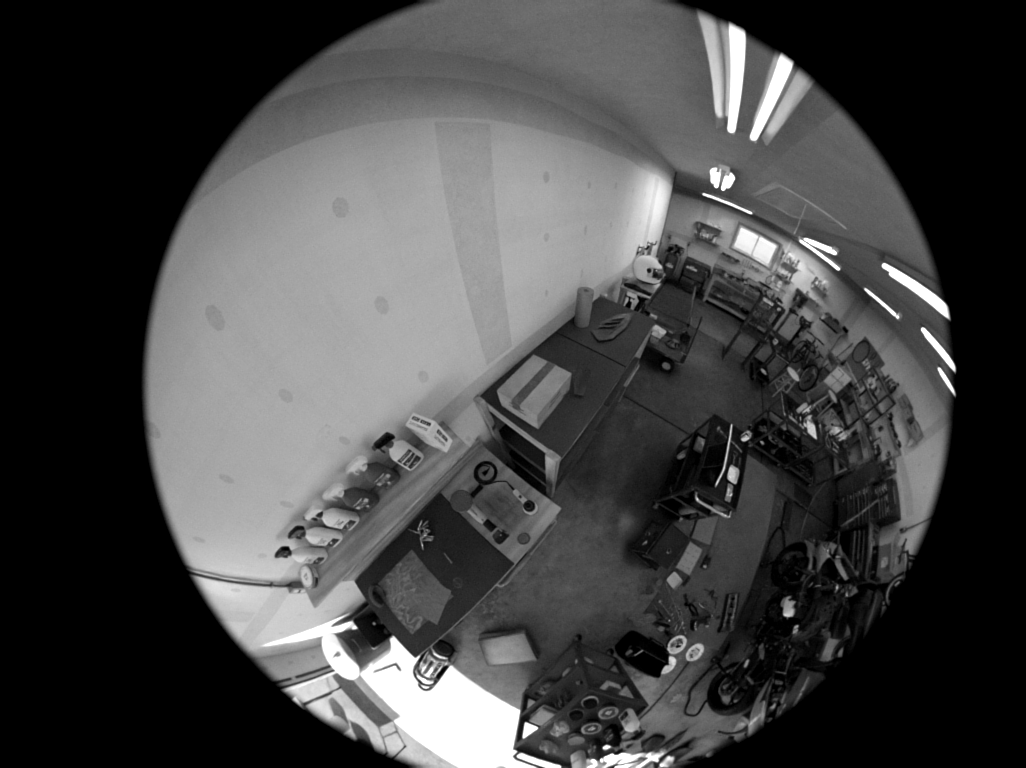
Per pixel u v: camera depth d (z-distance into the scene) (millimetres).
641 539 1577
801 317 2923
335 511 514
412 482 772
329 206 223
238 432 184
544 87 315
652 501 1877
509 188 589
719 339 3596
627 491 1964
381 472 665
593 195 966
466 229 580
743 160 547
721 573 1253
